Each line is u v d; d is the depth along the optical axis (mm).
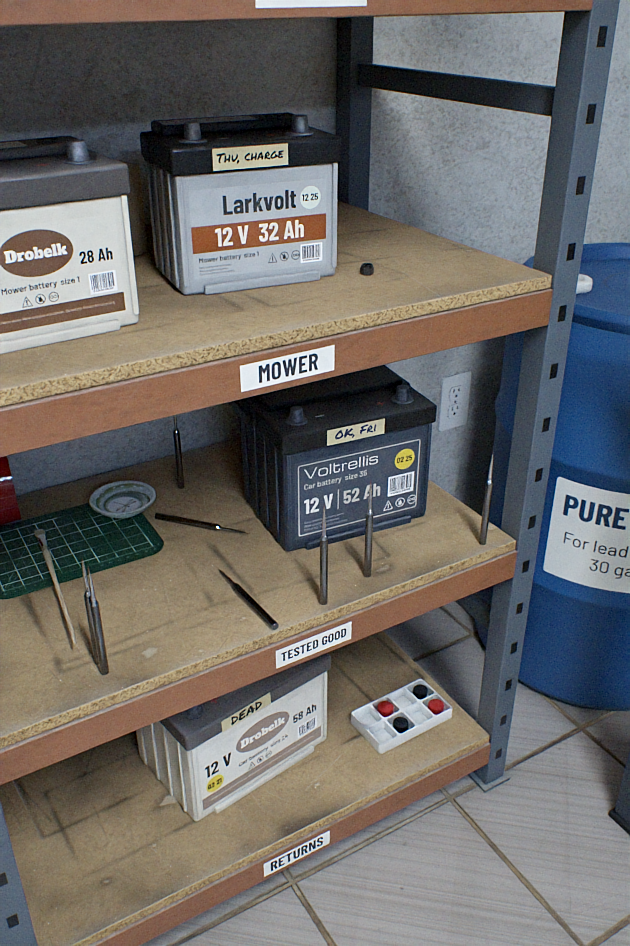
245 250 972
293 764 1356
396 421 1168
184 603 1101
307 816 1273
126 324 884
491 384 1783
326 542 1049
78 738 957
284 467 1132
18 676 986
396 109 1398
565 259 1029
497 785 1467
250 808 1286
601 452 1366
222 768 1252
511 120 1525
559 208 1001
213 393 857
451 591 1189
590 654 1547
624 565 1442
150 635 1047
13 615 1081
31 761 937
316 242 1002
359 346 926
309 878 1319
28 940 1052
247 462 1267
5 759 917
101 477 1382
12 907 1015
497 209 1594
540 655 1602
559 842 1372
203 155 903
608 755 1526
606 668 1552
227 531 1245
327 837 1286
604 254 1614
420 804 1437
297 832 1250
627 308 1370
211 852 1221
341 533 1219
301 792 1311
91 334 861
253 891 1300
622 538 1419
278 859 1246
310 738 1368
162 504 1310
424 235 1198
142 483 1314
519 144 1557
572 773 1491
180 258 949
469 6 820
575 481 1413
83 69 1135
